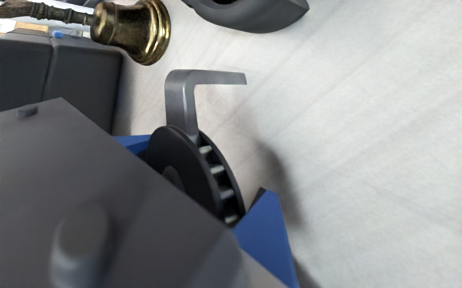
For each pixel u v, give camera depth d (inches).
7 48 5.55
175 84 2.61
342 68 2.28
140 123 5.72
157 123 5.03
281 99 2.75
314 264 2.13
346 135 2.14
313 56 2.54
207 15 2.79
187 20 4.90
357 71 2.17
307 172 2.34
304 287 2.16
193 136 2.23
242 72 3.29
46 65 6.04
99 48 7.32
